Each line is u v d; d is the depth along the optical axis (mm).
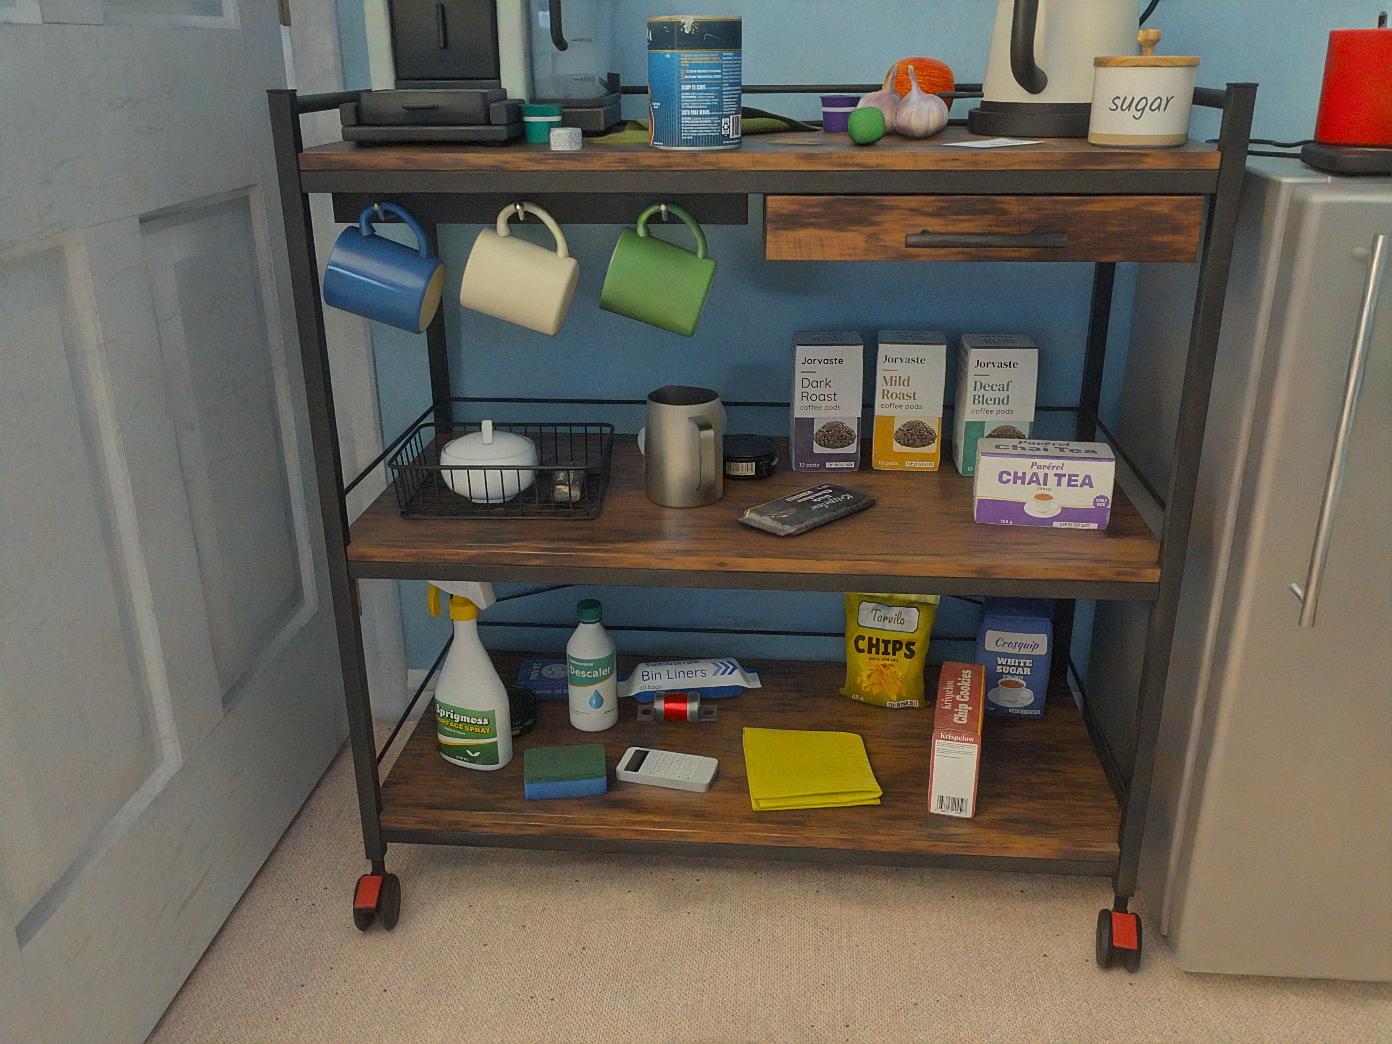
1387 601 1108
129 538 1200
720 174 1091
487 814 1386
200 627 1334
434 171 1113
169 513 1262
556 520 1329
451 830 1383
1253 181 1112
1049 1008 1290
